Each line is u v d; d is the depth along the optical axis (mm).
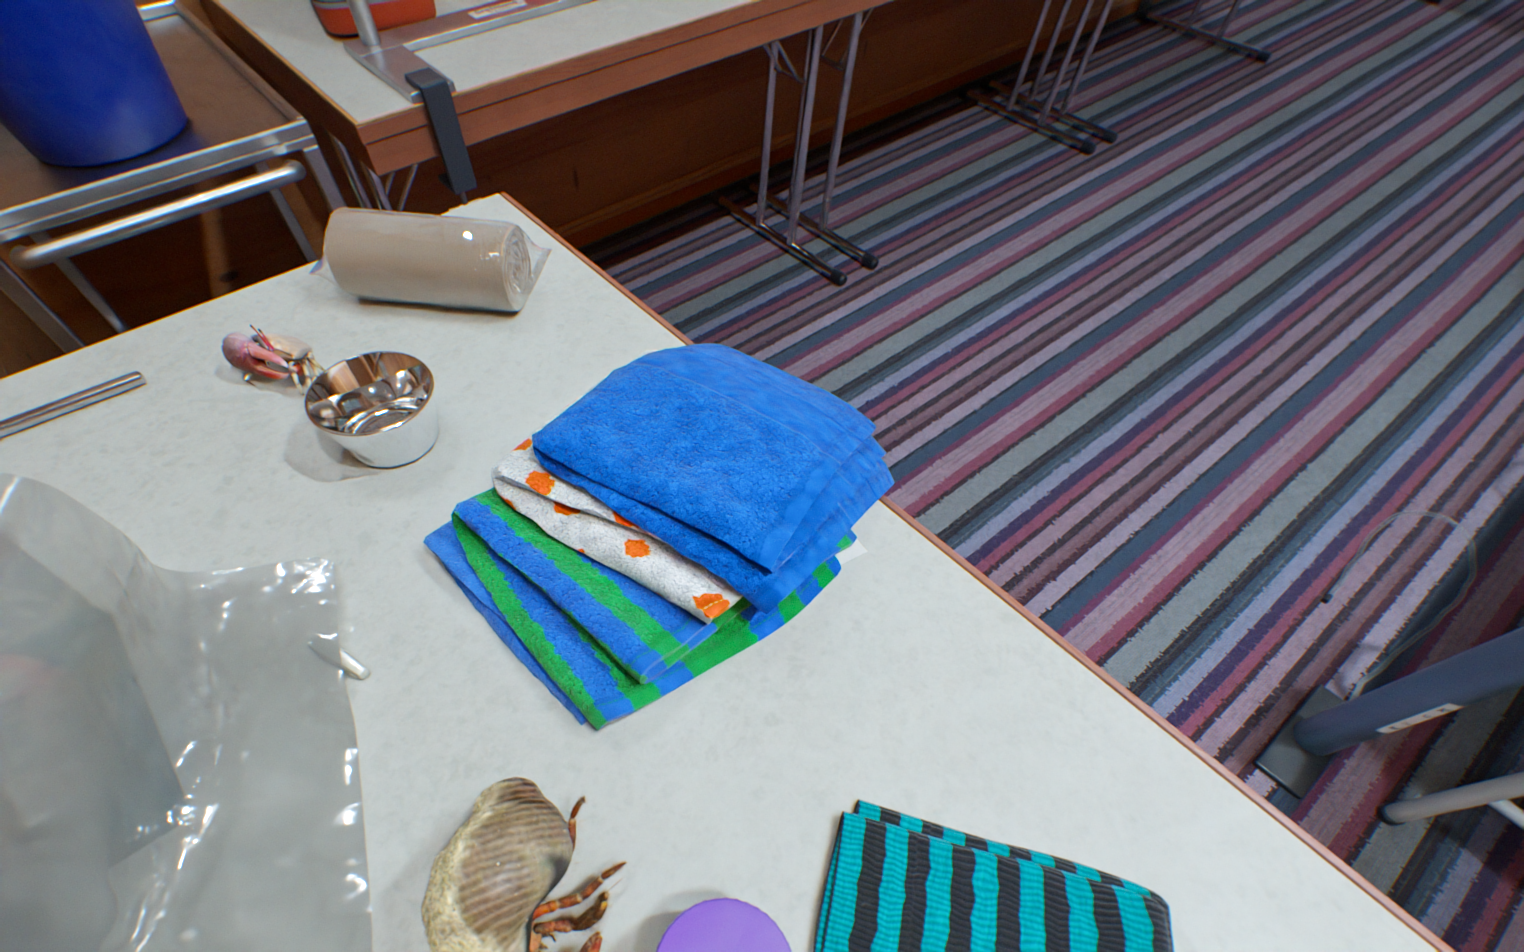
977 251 2005
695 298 1883
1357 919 244
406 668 298
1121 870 253
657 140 1945
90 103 794
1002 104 2441
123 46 791
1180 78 2634
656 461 288
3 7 700
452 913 198
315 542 335
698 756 276
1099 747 279
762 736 281
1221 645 1299
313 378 379
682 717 286
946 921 238
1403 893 1064
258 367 384
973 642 305
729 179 2196
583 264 461
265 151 871
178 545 334
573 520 299
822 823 262
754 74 1997
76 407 382
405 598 317
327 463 363
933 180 2223
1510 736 1202
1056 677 296
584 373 401
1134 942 228
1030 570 1392
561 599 283
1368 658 1285
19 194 811
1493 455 1566
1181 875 252
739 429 299
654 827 261
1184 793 268
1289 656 1287
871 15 2118
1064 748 278
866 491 330
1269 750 1176
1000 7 2455
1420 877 1076
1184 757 276
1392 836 1110
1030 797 268
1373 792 1149
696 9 1070
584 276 453
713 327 1814
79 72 769
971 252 2002
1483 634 1313
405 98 904
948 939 235
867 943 234
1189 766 274
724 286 1912
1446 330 1809
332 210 967
